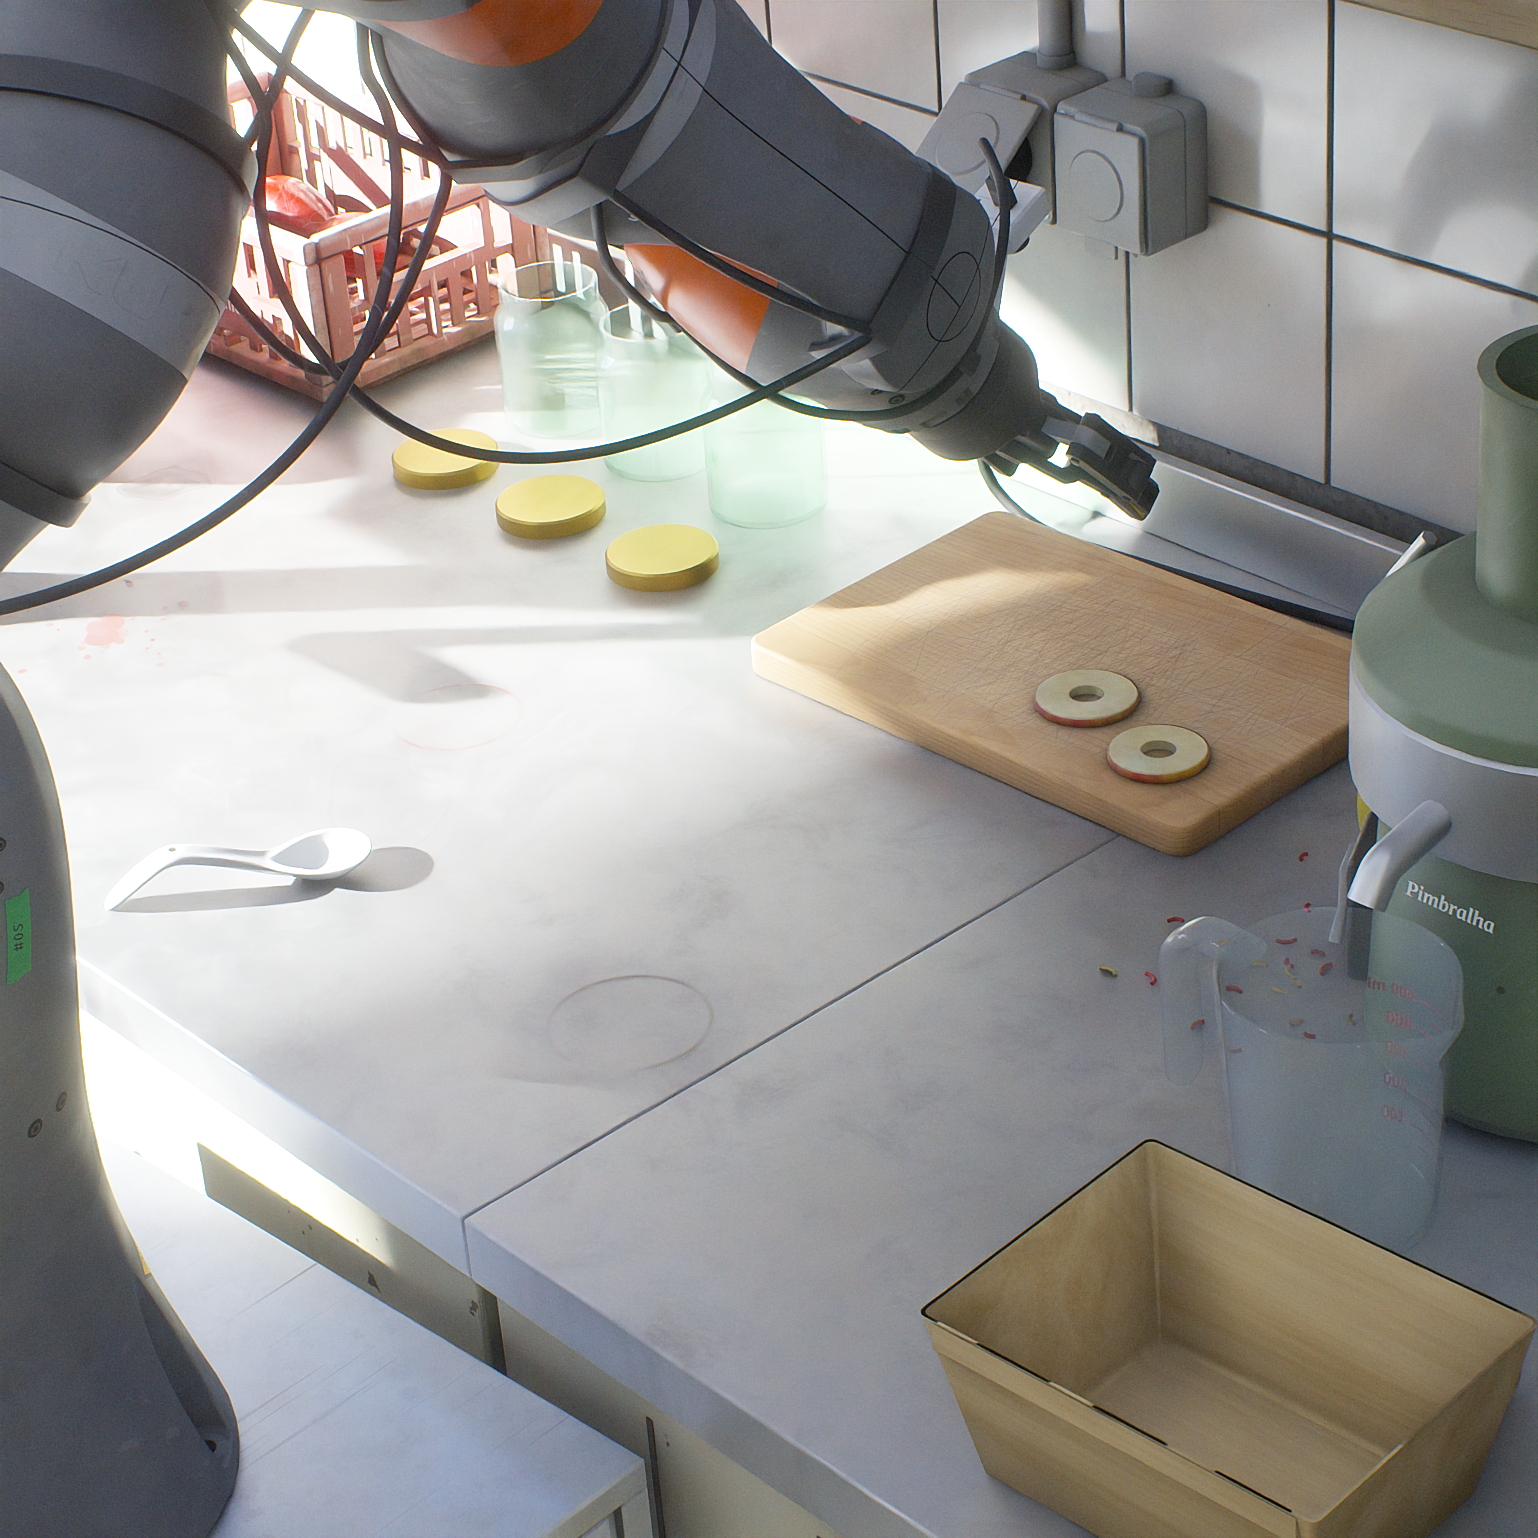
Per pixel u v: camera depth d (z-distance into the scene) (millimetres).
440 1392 1631
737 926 1818
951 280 1689
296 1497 1577
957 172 2063
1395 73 1918
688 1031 1742
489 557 2188
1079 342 2183
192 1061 1781
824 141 1624
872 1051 1717
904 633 2026
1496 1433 1410
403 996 1786
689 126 1577
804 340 1701
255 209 1501
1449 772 1525
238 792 1968
